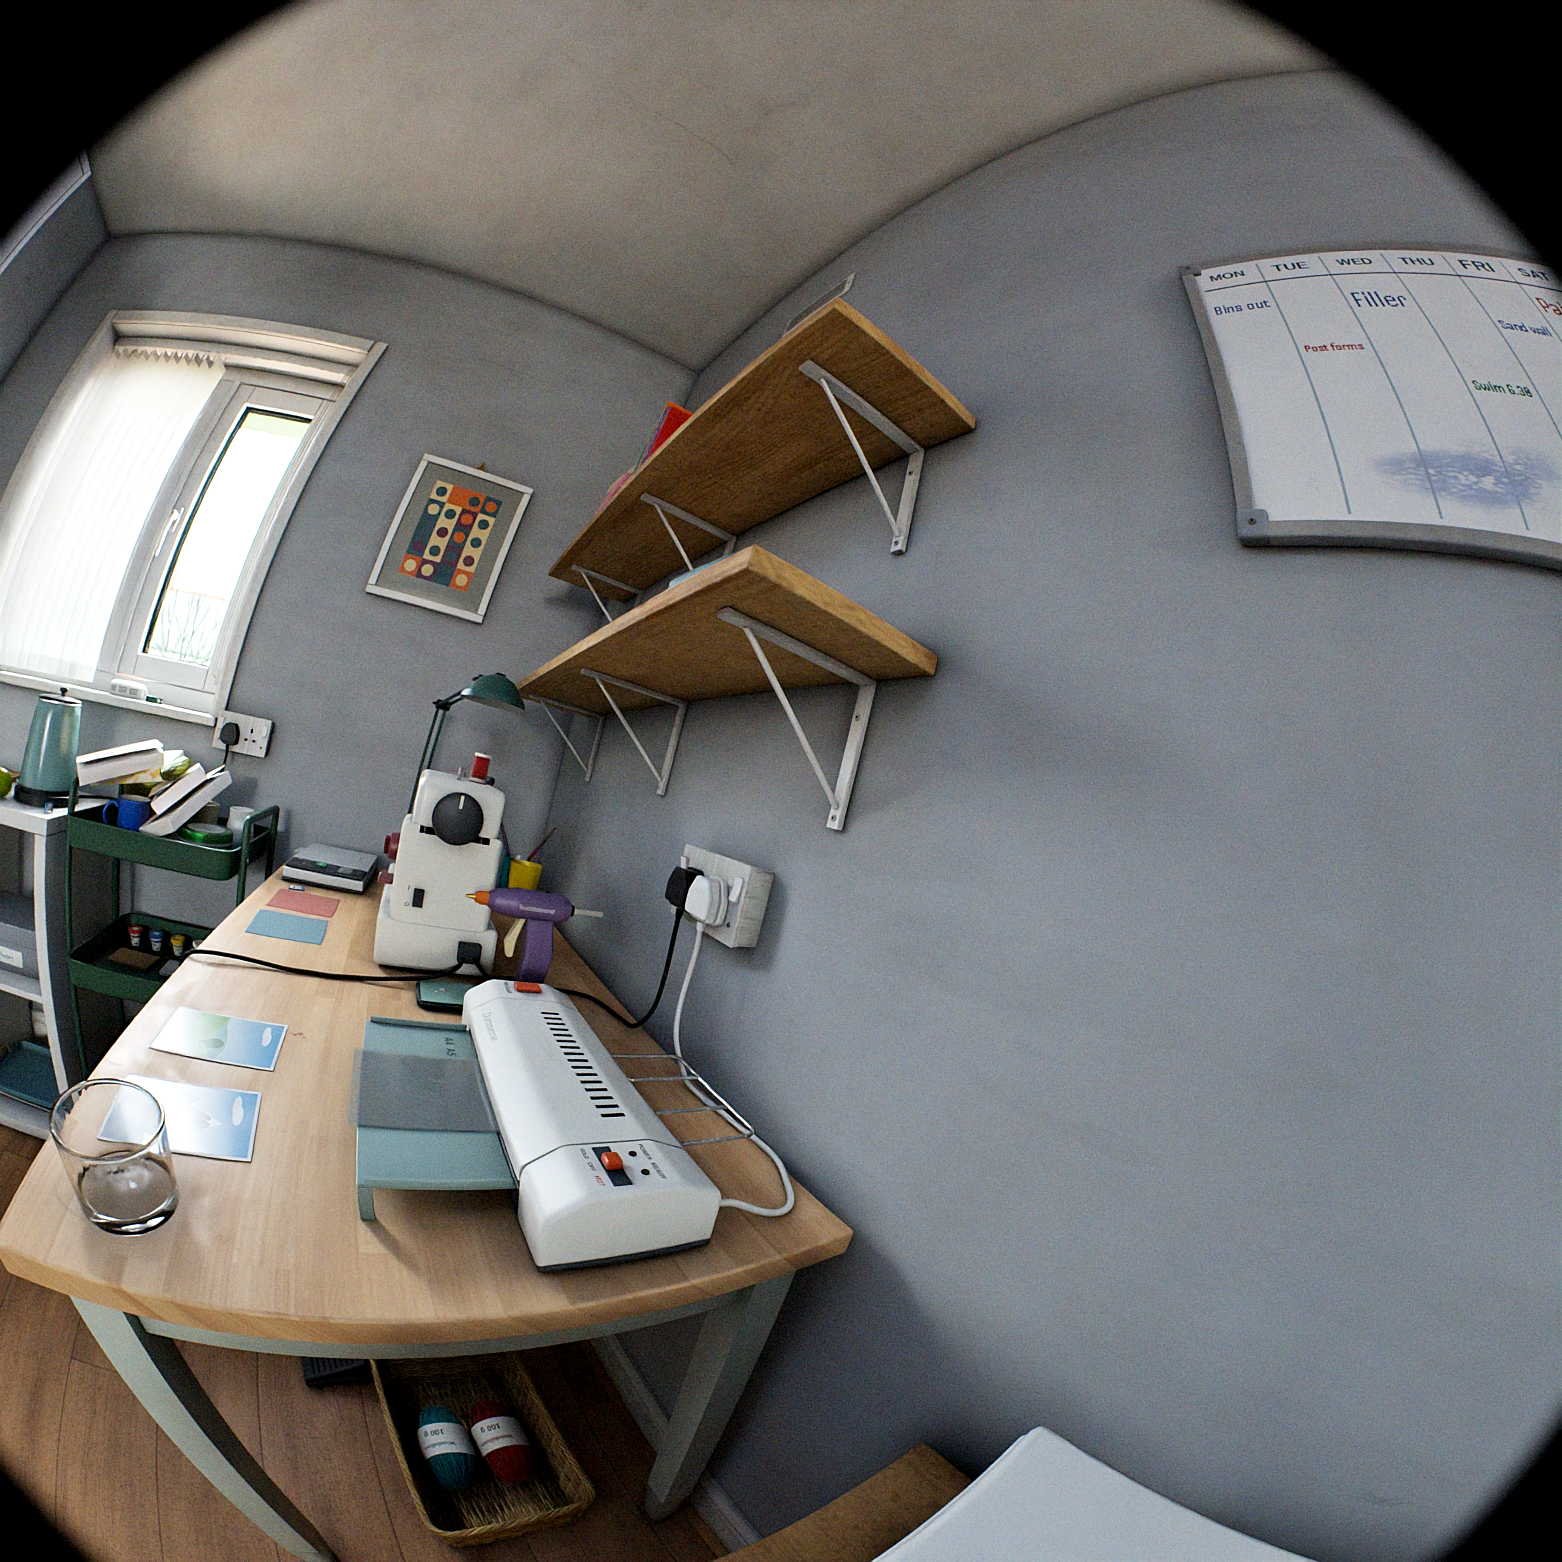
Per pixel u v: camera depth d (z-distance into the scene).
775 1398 0.422
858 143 0.454
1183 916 0.271
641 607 0.492
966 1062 0.373
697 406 1.242
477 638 1.221
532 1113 0.340
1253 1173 0.197
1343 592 0.189
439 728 1.086
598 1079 0.408
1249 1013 0.226
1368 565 0.171
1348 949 0.185
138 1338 0.089
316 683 1.007
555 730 1.389
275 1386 0.357
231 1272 0.144
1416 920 0.152
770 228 0.742
